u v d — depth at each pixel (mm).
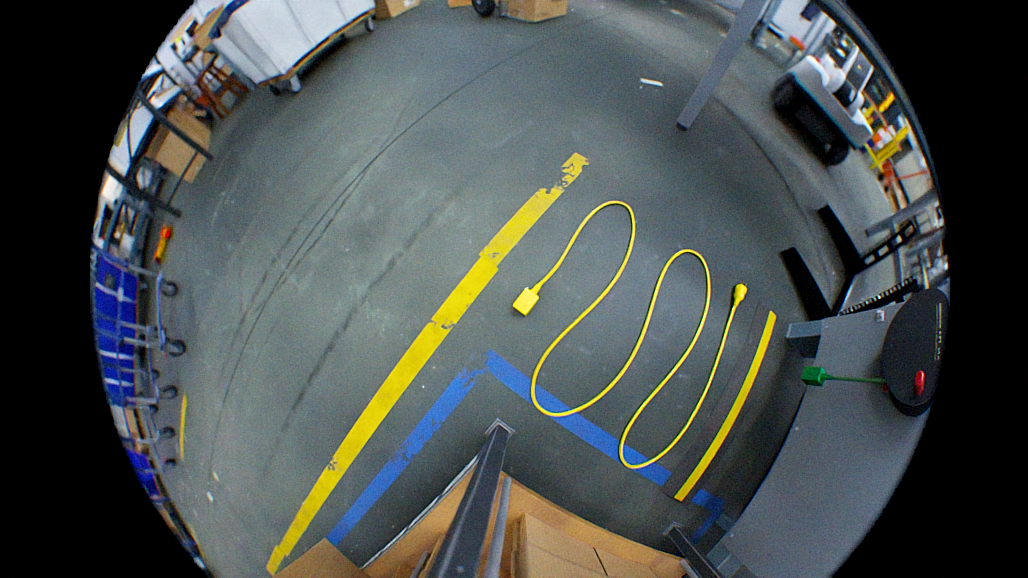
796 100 598
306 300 520
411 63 778
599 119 627
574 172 575
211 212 673
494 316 495
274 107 851
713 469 377
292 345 490
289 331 500
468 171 588
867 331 183
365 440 431
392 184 592
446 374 468
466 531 145
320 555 204
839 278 466
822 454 167
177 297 563
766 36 1216
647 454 407
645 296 493
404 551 265
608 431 426
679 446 404
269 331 501
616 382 452
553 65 715
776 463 254
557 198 558
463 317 497
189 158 705
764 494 228
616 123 622
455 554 114
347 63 866
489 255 527
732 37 275
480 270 520
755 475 353
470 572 103
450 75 722
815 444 195
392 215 567
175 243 677
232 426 417
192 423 395
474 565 111
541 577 156
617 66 716
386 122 668
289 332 499
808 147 633
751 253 506
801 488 163
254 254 572
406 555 262
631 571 211
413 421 444
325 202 596
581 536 274
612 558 241
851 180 595
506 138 614
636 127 618
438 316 498
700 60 772
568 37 790
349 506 380
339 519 366
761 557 121
